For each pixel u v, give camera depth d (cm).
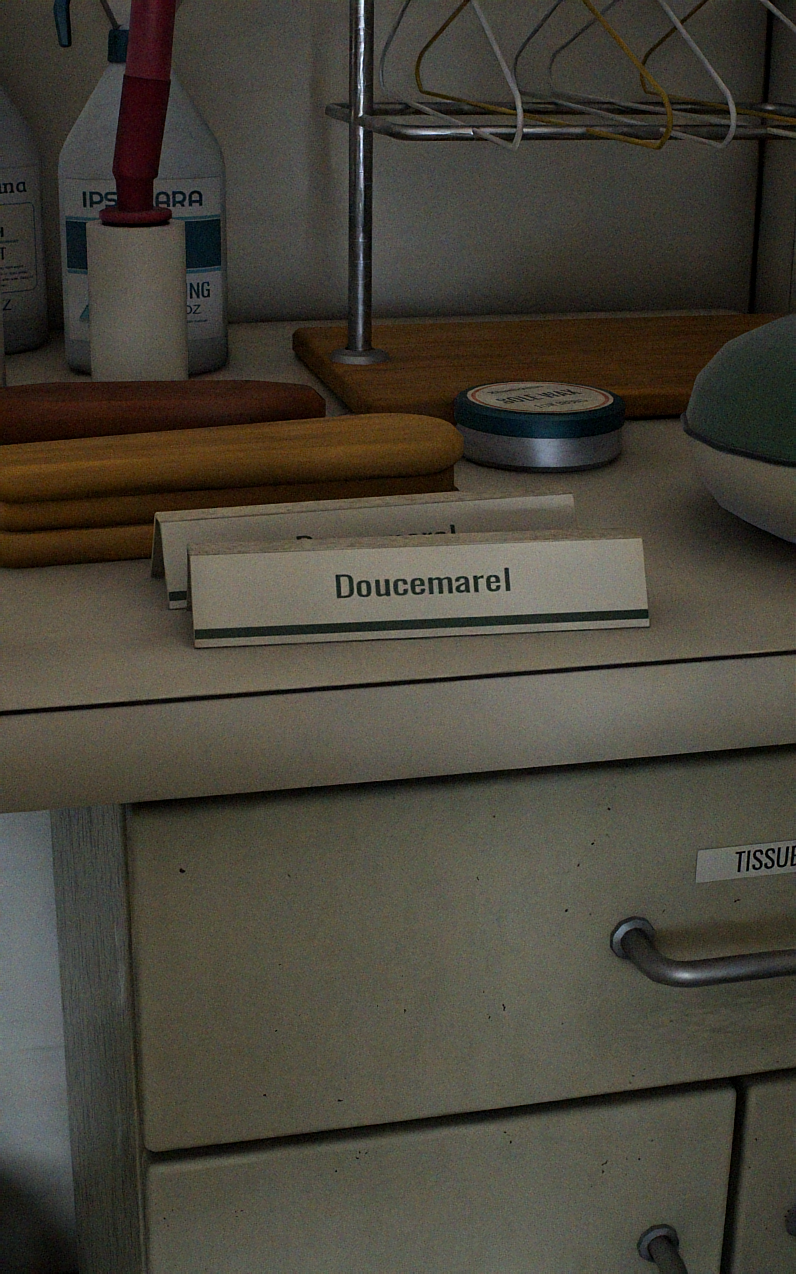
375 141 127.2
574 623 68.5
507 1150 73.9
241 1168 71.3
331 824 67.3
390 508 73.2
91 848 85.9
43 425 84.0
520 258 132.4
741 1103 76.8
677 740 67.1
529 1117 73.9
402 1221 73.9
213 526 71.3
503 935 70.6
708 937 72.8
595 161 131.3
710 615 70.4
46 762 61.7
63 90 121.3
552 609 68.5
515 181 130.5
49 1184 148.4
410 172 128.5
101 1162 98.5
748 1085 76.2
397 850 68.3
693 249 135.2
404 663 65.1
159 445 77.4
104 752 62.1
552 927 71.0
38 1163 147.5
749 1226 78.3
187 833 66.1
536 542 68.8
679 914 72.1
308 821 67.0
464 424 91.5
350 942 69.1
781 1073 76.8
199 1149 71.5
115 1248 91.7
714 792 70.7
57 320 126.2
